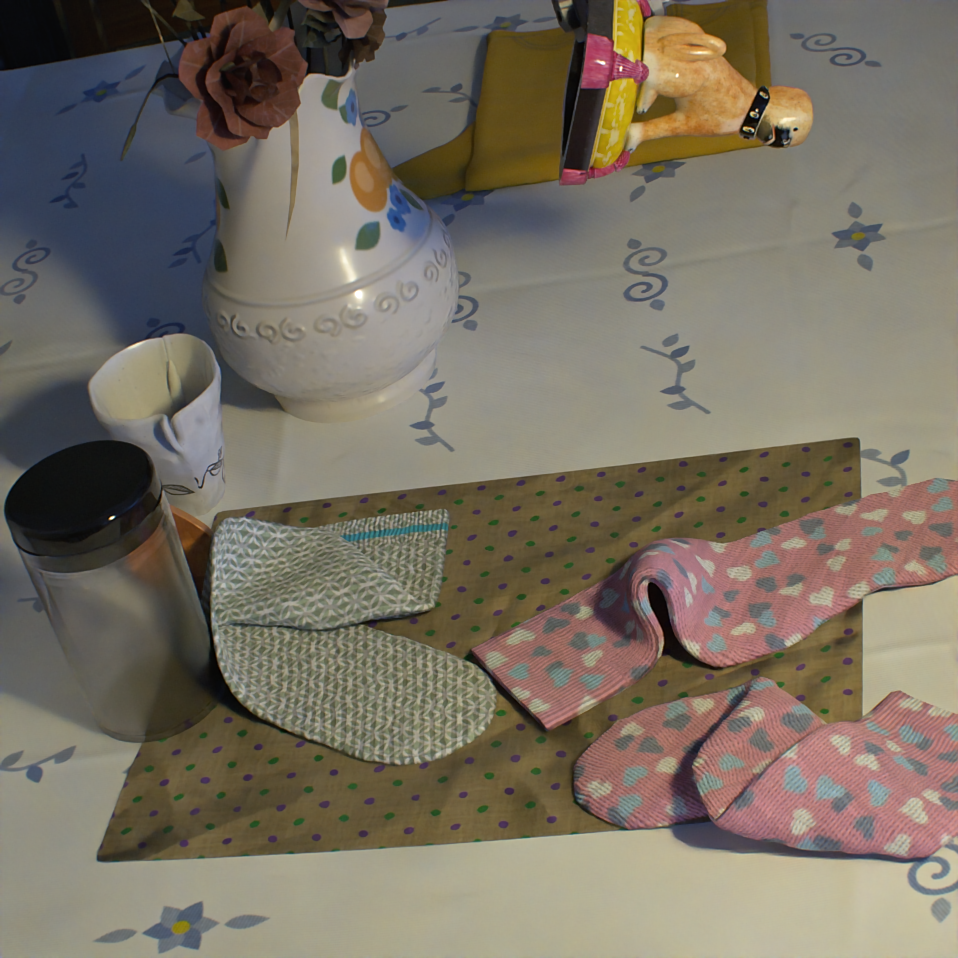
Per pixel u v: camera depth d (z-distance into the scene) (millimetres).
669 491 1299
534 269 1523
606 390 1393
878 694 1133
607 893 1062
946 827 1033
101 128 1844
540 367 1428
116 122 1847
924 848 1026
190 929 1095
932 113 1589
